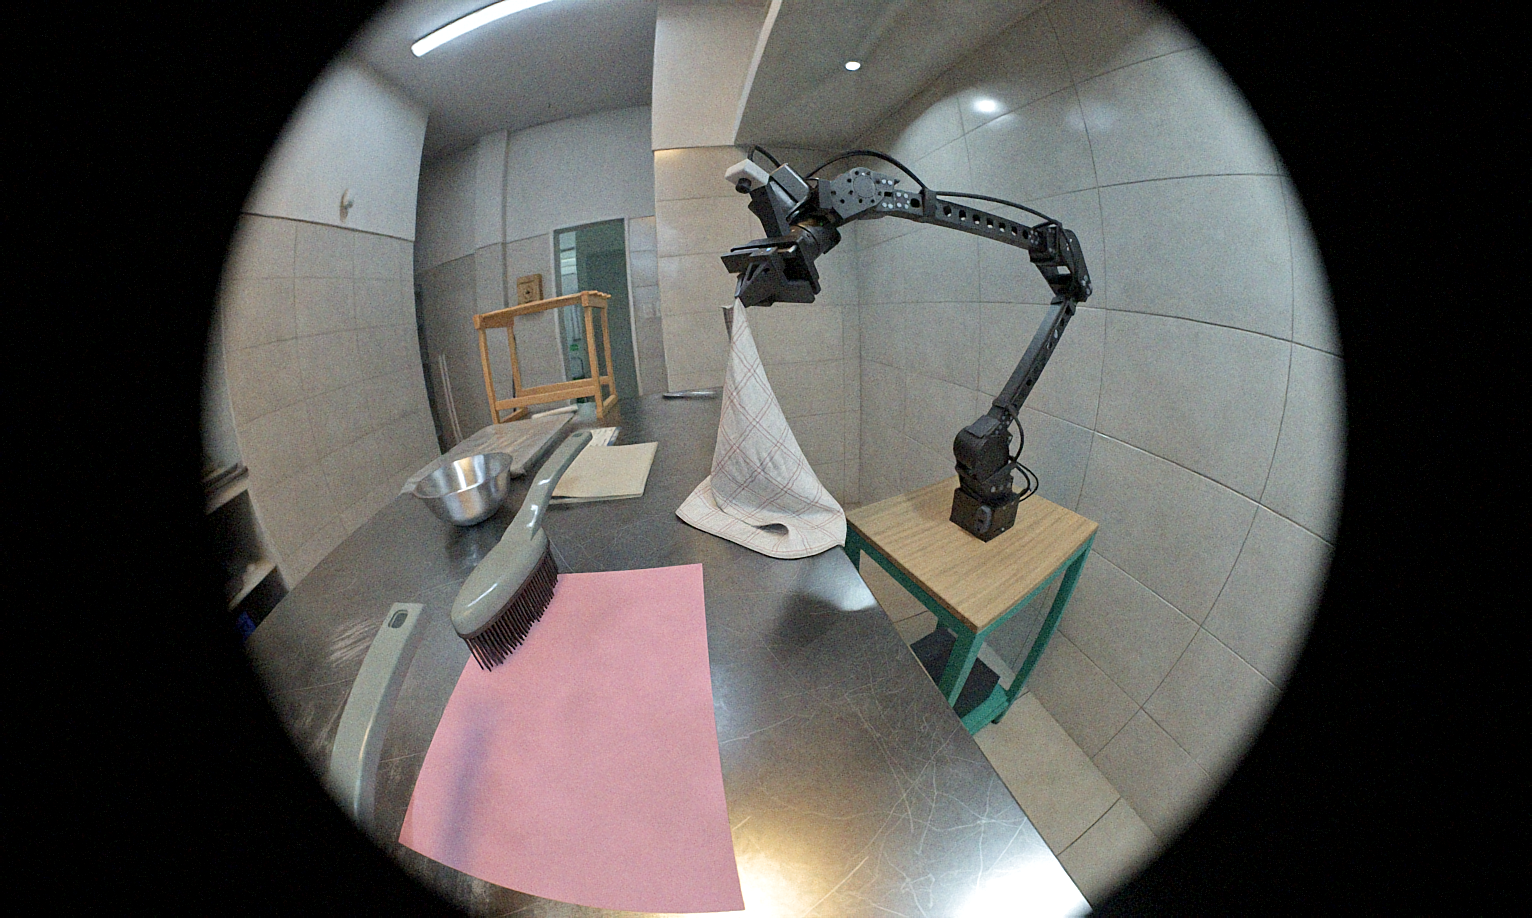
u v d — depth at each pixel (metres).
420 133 1.143
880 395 1.757
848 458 2.075
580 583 0.308
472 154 1.881
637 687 0.203
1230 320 0.274
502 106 1.533
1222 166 0.176
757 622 0.268
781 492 0.403
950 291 1.123
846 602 0.283
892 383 1.627
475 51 0.866
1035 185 0.658
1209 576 0.324
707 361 1.757
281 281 0.460
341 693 0.100
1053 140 0.544
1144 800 0.242
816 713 0.185
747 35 1.249
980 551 0.532
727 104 1.382
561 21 0.954
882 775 0.137
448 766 0.101
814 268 0.398
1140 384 0.513
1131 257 0.467
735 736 0.171
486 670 0.189
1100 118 0.391
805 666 0.223
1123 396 0.562
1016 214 0.756
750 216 1.599
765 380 0.396
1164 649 0.392
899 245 1.366
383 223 1.094
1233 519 0.288
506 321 0.946
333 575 0.224
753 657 0.234
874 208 0.402
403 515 0.404
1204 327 0.336
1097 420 0.642
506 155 1.958
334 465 0.884
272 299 0.428
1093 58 0.310
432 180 1.825
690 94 1.324
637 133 2.237
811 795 0.131
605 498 0.481
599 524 0.418
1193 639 0.324
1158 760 0.275
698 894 0.073
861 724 0.173
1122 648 0.511
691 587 0.310
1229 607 0.257
